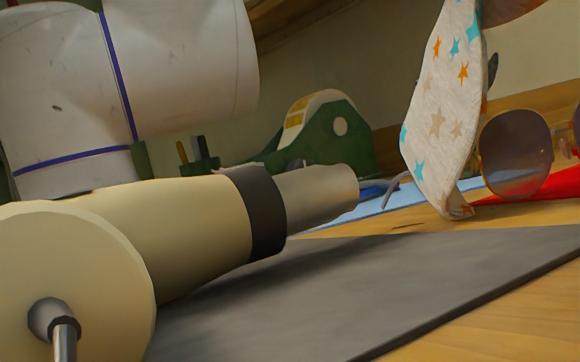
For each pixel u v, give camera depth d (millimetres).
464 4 342
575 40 648
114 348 187
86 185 750
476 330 196
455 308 211
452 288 234
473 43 334
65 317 154
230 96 772
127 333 189
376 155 917
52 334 152
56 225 176
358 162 839
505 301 217
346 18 899
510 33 703
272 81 1093
